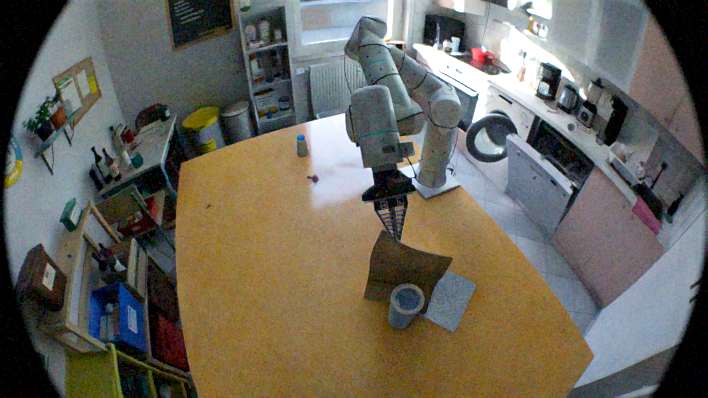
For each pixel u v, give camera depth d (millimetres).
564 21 1080
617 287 1093
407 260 668
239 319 758
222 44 1826
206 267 885
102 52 1109
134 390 610
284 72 2208
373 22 755
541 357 623
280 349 701
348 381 640
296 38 2197
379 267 753
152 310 1297
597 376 545
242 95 2274
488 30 2146
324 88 2508
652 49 502
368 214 1075
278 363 669
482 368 639
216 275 865
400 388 622
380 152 590
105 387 419
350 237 998
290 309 797
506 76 2002
